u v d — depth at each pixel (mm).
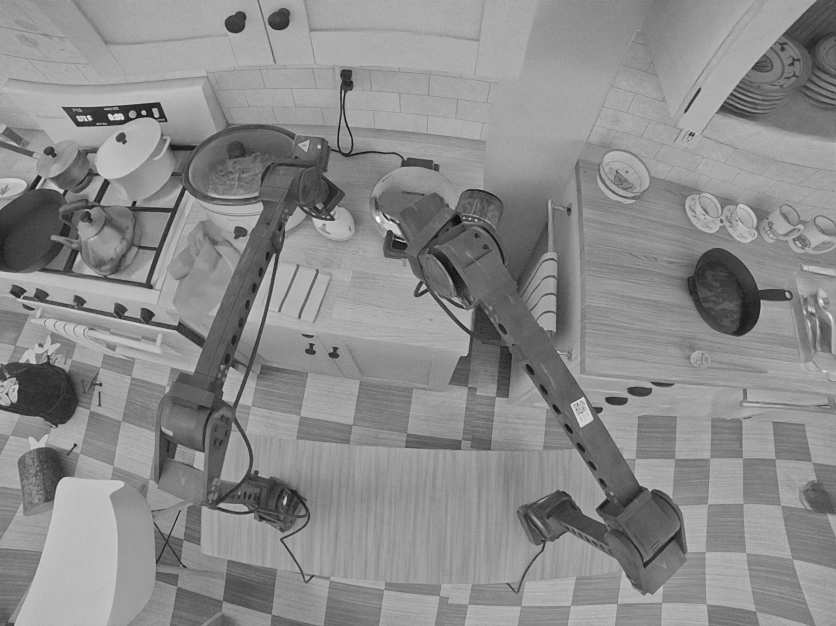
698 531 1618
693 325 1026
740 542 1590
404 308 1025
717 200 1100
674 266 1087
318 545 906
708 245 1117
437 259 496
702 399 1354
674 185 1190
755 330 1022
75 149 1079
